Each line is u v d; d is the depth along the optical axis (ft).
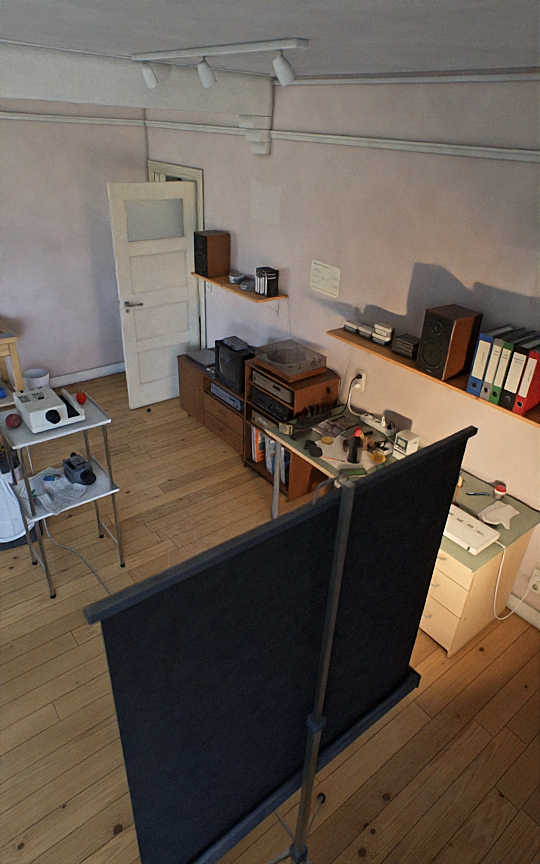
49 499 9.697
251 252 14.262
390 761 8.053
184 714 3.627
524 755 8.243
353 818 7.370
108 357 19.131
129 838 7.045
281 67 6.579
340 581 3.879
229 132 13.518
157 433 16.008
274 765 4.923
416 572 5.126
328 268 12.179
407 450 10.632
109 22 6.018
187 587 3.093
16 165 14.958
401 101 9.585
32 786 7.524
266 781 4.959
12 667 9.085
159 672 3.261
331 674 4.875
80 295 17.578
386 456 10.986
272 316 14.323
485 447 10.225
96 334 18.487
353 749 8.179
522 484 9.818
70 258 16.893
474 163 8.856
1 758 7.824
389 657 5.627
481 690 9.157
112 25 6.209
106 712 8.485
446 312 9.193
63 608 10.212
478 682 9.288
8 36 7.974
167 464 14.617
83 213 16.581
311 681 4.671
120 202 14.232
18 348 17.035
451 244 9.595
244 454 14.515
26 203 15.493
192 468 14.514
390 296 11.011
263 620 3.759
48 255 16.448
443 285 9.960
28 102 14.544
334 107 10.785
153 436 15.847
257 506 13.234
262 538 3.288
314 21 5.177
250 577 3.444
